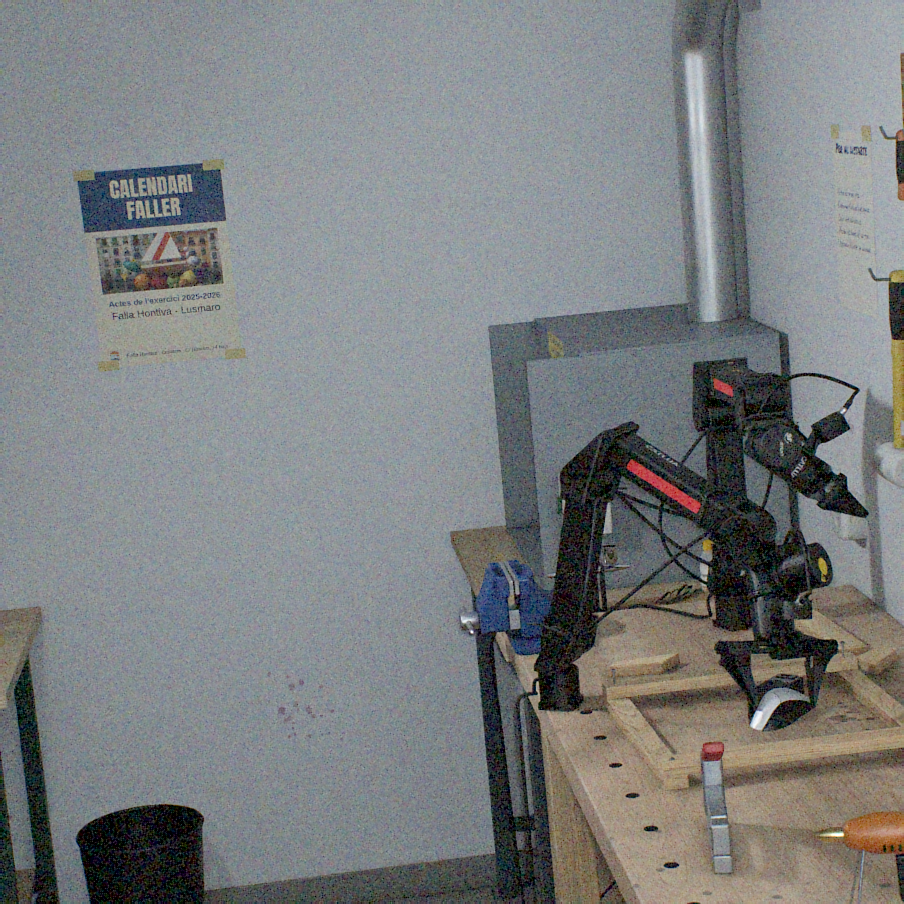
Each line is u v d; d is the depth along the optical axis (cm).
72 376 435.7
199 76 427.7
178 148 429.8
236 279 435.9
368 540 449.2
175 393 438.8
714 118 399.2
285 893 460.5
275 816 458.0
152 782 453.5
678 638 333.2
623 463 286.9
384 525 449.0
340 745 456.8
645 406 381.8
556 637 297.1
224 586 447.4
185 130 429.3
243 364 439.3
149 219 431.6
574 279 443.9
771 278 391.6
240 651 450.4
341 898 462.1
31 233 429.6
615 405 381.2
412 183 436.4
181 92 427.9
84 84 425.5
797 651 278.4
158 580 445.6
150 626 447.2
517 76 434.9
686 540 387.3
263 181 432.9
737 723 288.9
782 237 380.4
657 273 445.7
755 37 385.4
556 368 378.7
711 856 242.4
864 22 318.8
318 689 453.9
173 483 442.2
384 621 452.8
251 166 432.1
